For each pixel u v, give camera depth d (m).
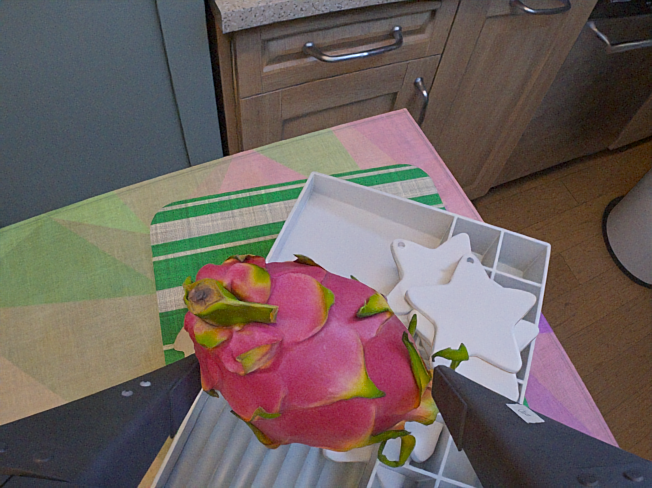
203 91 0.703
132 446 0.111
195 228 0.428
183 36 0.607
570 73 1.081
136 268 0.405
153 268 0.406
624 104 1.369
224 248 0.420
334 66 0.758
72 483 0.078
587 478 0.092
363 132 0.503
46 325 0.371
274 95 0.758
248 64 0.682
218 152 0.833
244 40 0.643
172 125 0.743
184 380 0.156
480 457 0.126
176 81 0.665
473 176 1.339
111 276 0.399
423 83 0.887
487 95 1.012
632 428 1.244
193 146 0.793
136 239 0.419
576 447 0.109
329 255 0.351
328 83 0.786
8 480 0.074
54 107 0.613
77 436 0.103
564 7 0.787
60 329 0.371
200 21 0.599
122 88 0.641
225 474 0.272
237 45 0.645
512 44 0.891
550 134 1.324
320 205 0.372
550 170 1.704
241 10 0.574
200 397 0.275
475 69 0.920
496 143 1.234
